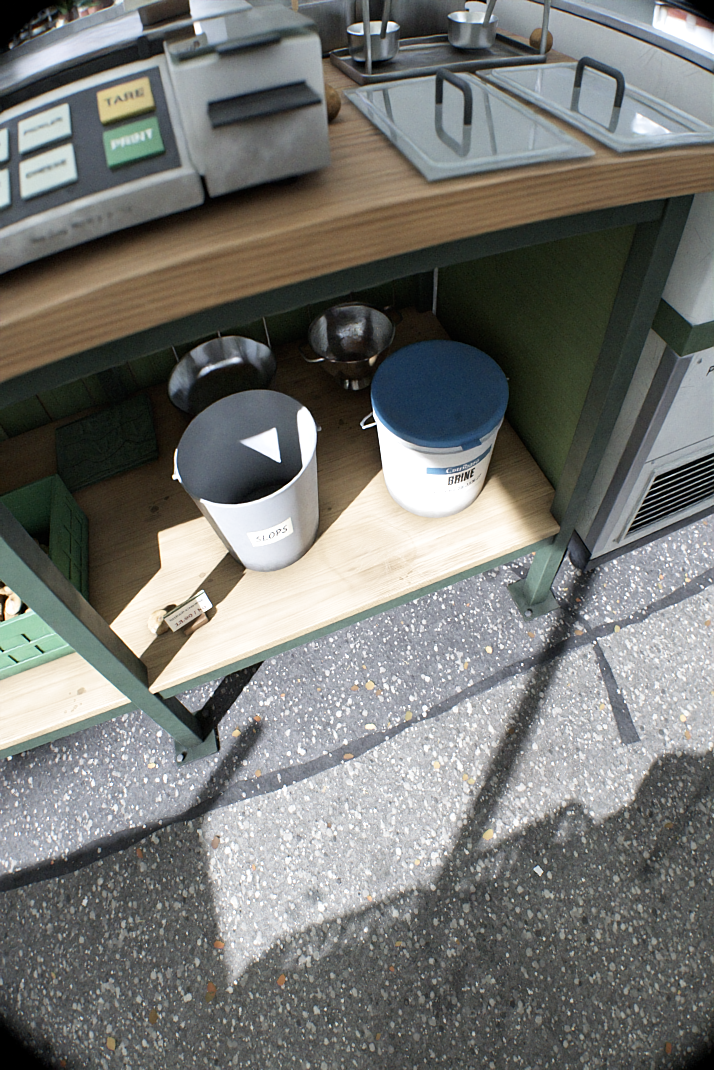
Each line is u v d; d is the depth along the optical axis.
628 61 0.573
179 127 0.353
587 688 1.031
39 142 0.337
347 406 1.118
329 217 0.364
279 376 1.188
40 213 0.328
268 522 0.774
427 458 0.810
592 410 0.728
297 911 0.851
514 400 1.027
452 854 0.886
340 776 0.972
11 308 0.334
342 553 0.910
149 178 0.341
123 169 0.340
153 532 0.963
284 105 0.311
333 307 1.144
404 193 0.379
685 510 1.045
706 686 1.011
